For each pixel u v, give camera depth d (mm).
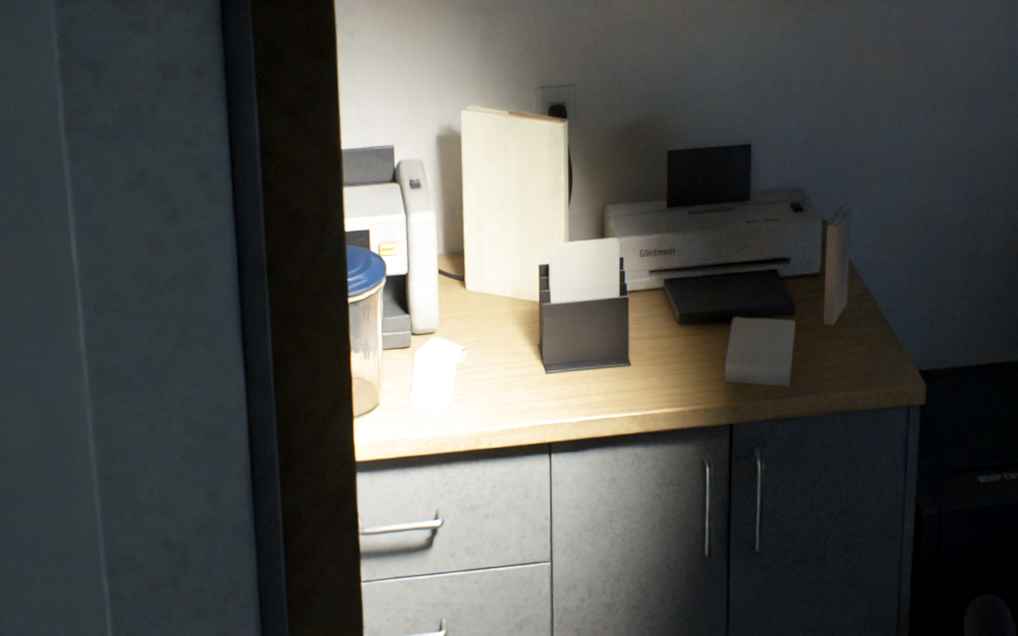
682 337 3387
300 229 962
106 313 815
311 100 943
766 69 3656
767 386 3243
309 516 1011
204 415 835
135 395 828
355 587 1027
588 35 3589
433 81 3576
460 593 3271
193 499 846
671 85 3640
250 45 843
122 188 799
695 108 3661
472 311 3482
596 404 3208
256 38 931
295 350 982
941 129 3741
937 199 3785
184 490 844
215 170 802
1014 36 3702
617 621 3328
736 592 3342
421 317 3388
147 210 803
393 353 3363
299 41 933
